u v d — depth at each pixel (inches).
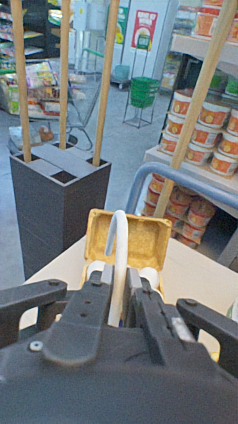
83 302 3.12
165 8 210.12
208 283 20.71
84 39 241.89
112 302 5.76
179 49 27.40
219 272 21.90
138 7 221.34
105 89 28.85
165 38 225.21
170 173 21.06
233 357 3.20
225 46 24.98
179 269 21.43
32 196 33.55
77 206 33.32
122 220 6.40
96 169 33.25
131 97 148.86
